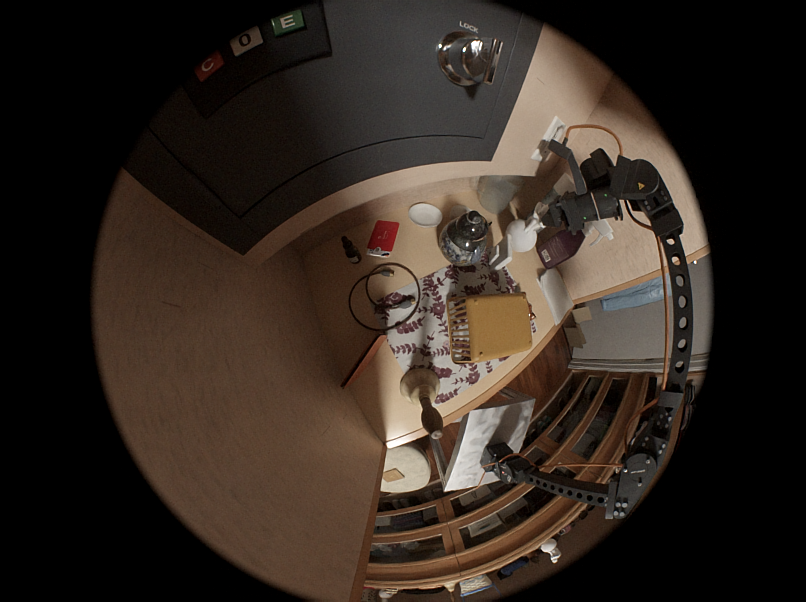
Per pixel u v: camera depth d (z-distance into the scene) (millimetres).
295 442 86
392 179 147
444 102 59
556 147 78
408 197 339
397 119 73
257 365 101
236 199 62
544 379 1039
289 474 51
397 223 353
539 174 198
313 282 321
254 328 118
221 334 71
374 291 314
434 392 218
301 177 90
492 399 1039
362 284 318
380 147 98
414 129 87
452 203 374
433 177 165
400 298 309
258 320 129
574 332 981
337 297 312
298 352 183
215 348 59
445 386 268
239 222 81
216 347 61
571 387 858
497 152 134
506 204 384
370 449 187
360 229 352
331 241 346
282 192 91
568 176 132
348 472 108
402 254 333
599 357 642
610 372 425
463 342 235
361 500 79
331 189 121
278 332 158
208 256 67
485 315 217
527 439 773
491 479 280
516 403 372
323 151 78
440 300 308
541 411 881
